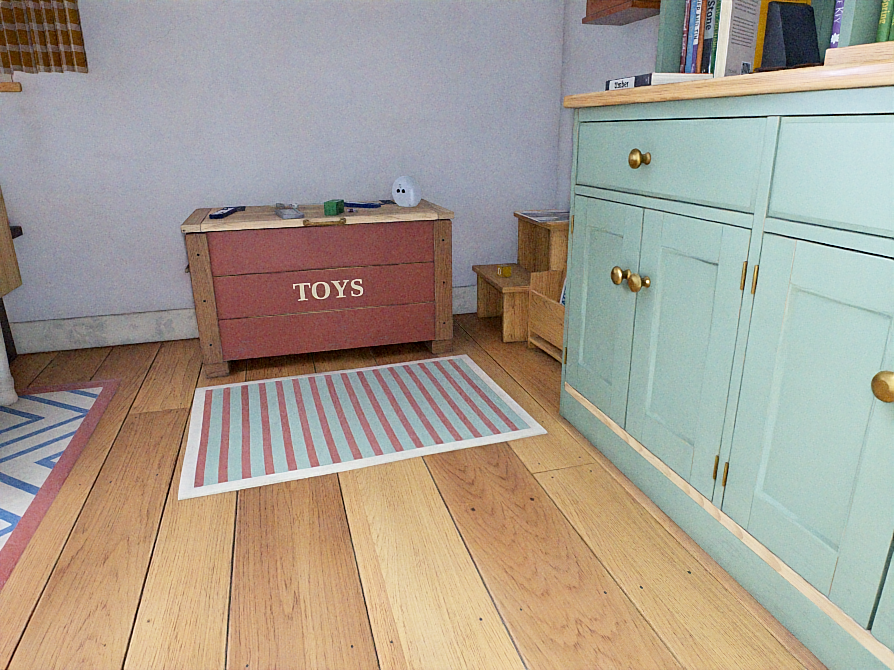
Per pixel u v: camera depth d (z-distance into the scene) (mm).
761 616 949
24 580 1043
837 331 797
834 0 1205
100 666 871
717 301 1005
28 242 2061
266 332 1922
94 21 1923
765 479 948
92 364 2042
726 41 1015
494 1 2235
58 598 1001
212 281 1826
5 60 1813
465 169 2395
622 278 1233
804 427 865
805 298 842
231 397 1761
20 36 1787
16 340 2126
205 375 1939
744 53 1067
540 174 2485
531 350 2125
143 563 1086
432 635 925
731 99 928
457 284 2531
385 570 1066
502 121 2378
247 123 2135
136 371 1978
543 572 1057
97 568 1073
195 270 1801
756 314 923
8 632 930
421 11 2178
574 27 2245
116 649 901
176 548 1126
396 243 1949
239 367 2002
